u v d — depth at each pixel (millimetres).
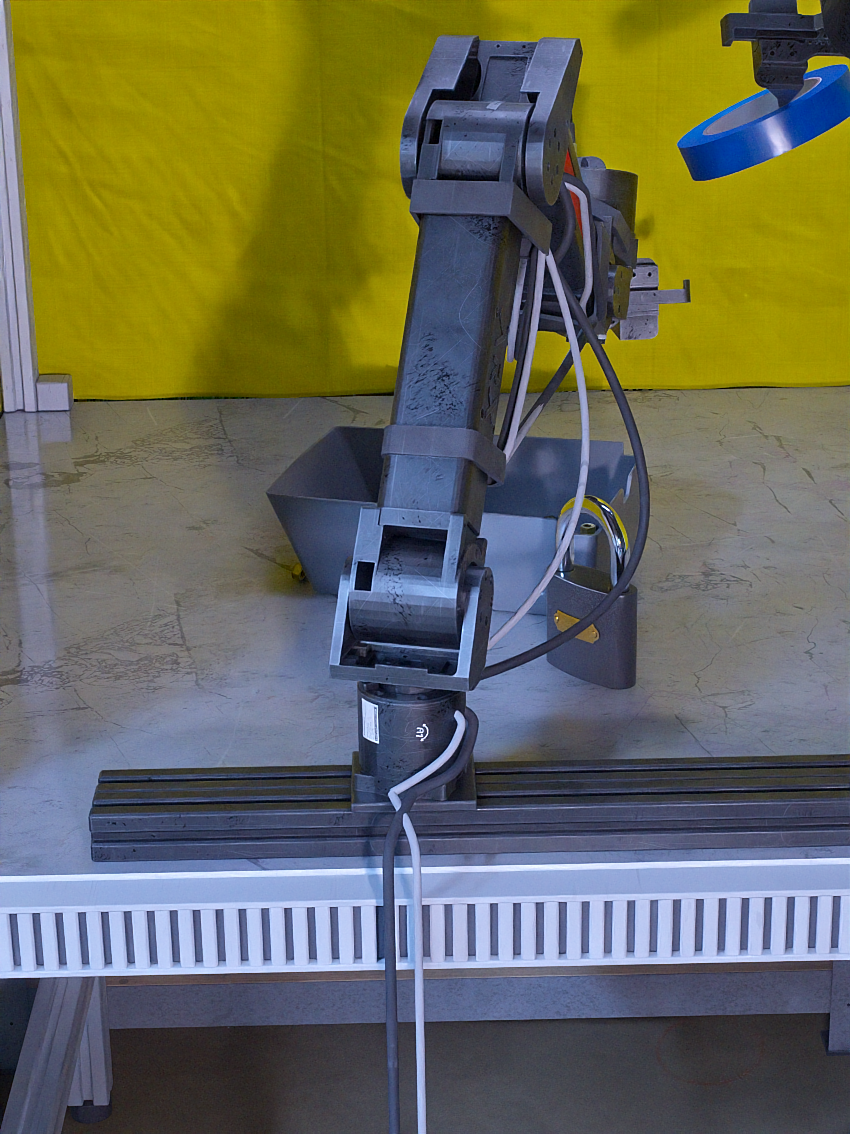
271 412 2148
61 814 1406
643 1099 2427
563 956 1328
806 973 2464
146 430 2105
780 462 1992
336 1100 2434
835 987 2468
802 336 2177
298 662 1613
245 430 2100
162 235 2144
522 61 1440
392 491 1337
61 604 1719
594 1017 2479
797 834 1347
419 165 1376
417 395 1347
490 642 1371
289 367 2181
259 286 2155
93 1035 2367
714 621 1668
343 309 2167
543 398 1474
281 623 1678
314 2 2069
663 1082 2455
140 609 1708
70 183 2126
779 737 1489
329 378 2188
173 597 1728
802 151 2118
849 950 1326
